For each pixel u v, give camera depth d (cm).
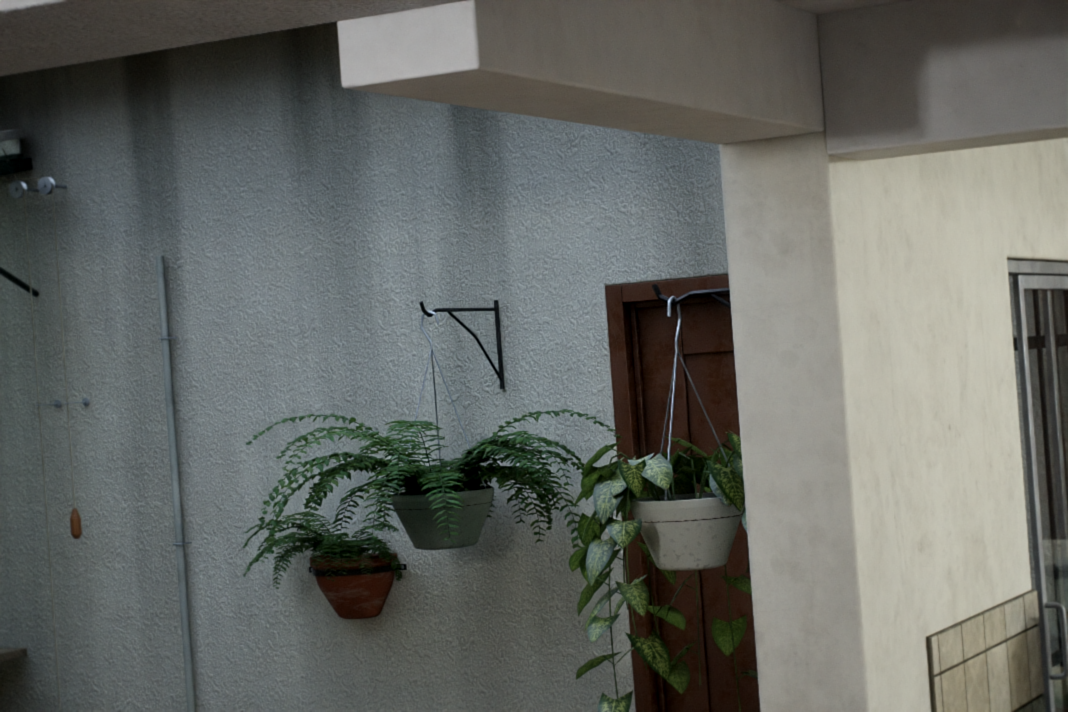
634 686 486.5
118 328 549.5
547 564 495.7
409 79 207.1
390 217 512.4
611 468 332.5
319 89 520.6
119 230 548.7
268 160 527.7
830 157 284.5
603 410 488.4
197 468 539.5
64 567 559.2
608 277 487.0
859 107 281.5
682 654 345.1
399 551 513.5
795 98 274.8
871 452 290.7
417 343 509.9
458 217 504.1
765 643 289.2
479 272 501.9
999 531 339.9
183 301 540.2
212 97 534.8
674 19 243.4
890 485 296.4
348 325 518.4
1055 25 269.7
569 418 492.3
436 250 507.0
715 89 252.3
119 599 551.4
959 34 275.3
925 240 317.2
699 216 476.6
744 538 479.9
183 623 538.8
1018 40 271.9
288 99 524.7
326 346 521.4
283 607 528.8
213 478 537.3
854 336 287.9
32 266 561.7
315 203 521.9
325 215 520.7
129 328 548.0
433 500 461.7
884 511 293.6
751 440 289.4
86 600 556.2
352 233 517.3
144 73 544.0
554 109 238.9
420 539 466.8
